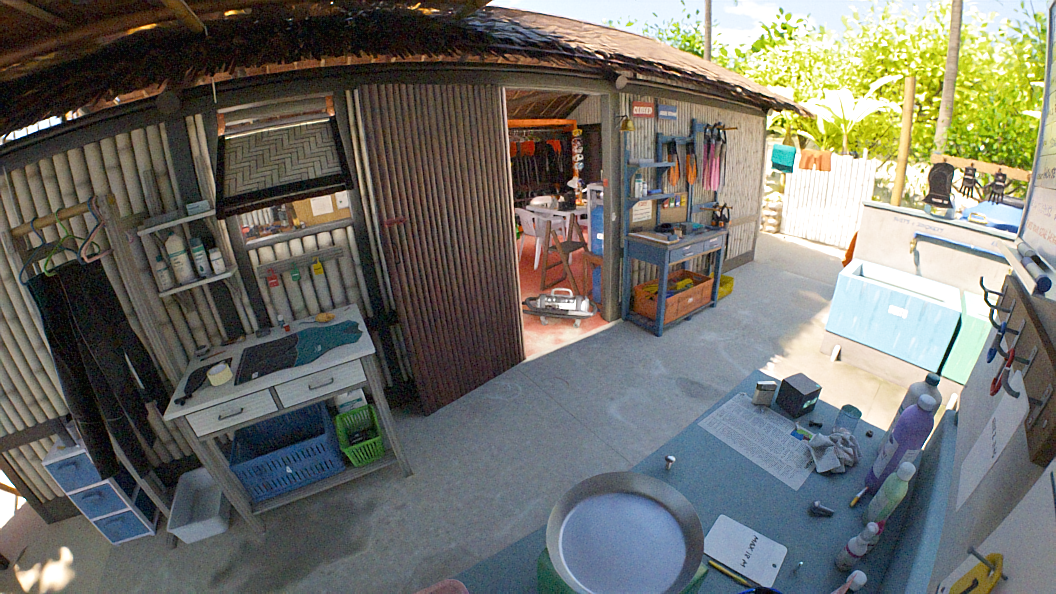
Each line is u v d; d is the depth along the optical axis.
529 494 1.626
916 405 0.505
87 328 0.837
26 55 0.543
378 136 1.529
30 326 0.890
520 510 1.543
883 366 2.035
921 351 1.772
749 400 0.922
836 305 2.267
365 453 1.599
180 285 1.224
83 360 0.808
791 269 4.213
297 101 1.421
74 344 0.828
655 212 3.052
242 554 1.215
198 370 1.253
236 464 1.257
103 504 0.996
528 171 6.370
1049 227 0.250
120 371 0.988
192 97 1.145
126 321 1.112
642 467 0.761
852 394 1.970
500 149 2.062
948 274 1.862
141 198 1.139
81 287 0.838
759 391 0.881
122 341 1.060
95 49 0.967
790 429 0.797
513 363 2.629
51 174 0.829
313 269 1.739
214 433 1.122
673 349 2.723
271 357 1.354
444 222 1.926
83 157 0.916
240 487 1.460
